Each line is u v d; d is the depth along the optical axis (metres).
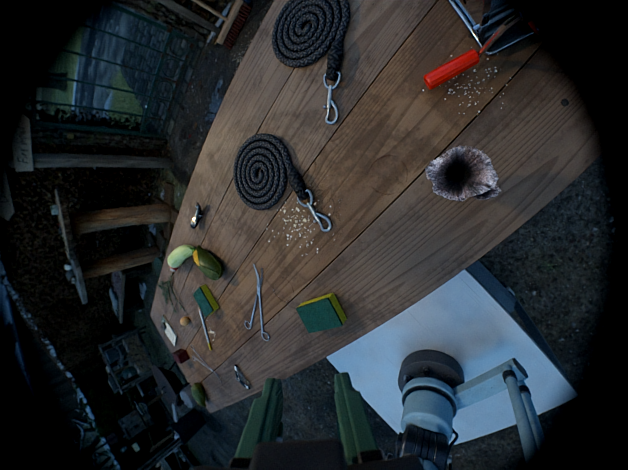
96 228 1.636
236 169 0.547
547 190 0.250
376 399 0.584
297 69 0.419
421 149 0.335
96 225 1.623
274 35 0.413
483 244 0.312
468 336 0.427
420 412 0.350
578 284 0.692
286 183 0.490
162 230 2.511
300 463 0.056
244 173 0.534
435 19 0.274
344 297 0.467
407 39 0.304
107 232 2.369
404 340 0.510
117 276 2.547
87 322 3.383
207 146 0.616
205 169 0.639
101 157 1.547
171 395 2.486
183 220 0.763
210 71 1.590
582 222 0.656
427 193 0.344
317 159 0.439
